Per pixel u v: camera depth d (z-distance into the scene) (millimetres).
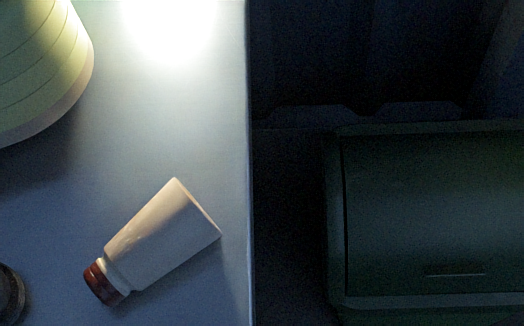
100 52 889
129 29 895
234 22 893
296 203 1720
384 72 1579
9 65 750
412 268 1226
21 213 842
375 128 1336
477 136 1284
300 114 1791
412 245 1210
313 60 1567
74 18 814
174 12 899
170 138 859
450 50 1544
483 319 1448
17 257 830
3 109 771
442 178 1216
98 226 836
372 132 1334
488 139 1269
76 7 904
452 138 1279
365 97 1655
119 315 810
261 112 1708
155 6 902
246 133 858
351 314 1276
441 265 1223
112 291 782
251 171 862
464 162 1228
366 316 1285
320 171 1322
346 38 1495
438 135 1301
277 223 1710
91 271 786
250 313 807
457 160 1231
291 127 1784
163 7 901
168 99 871
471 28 1472
